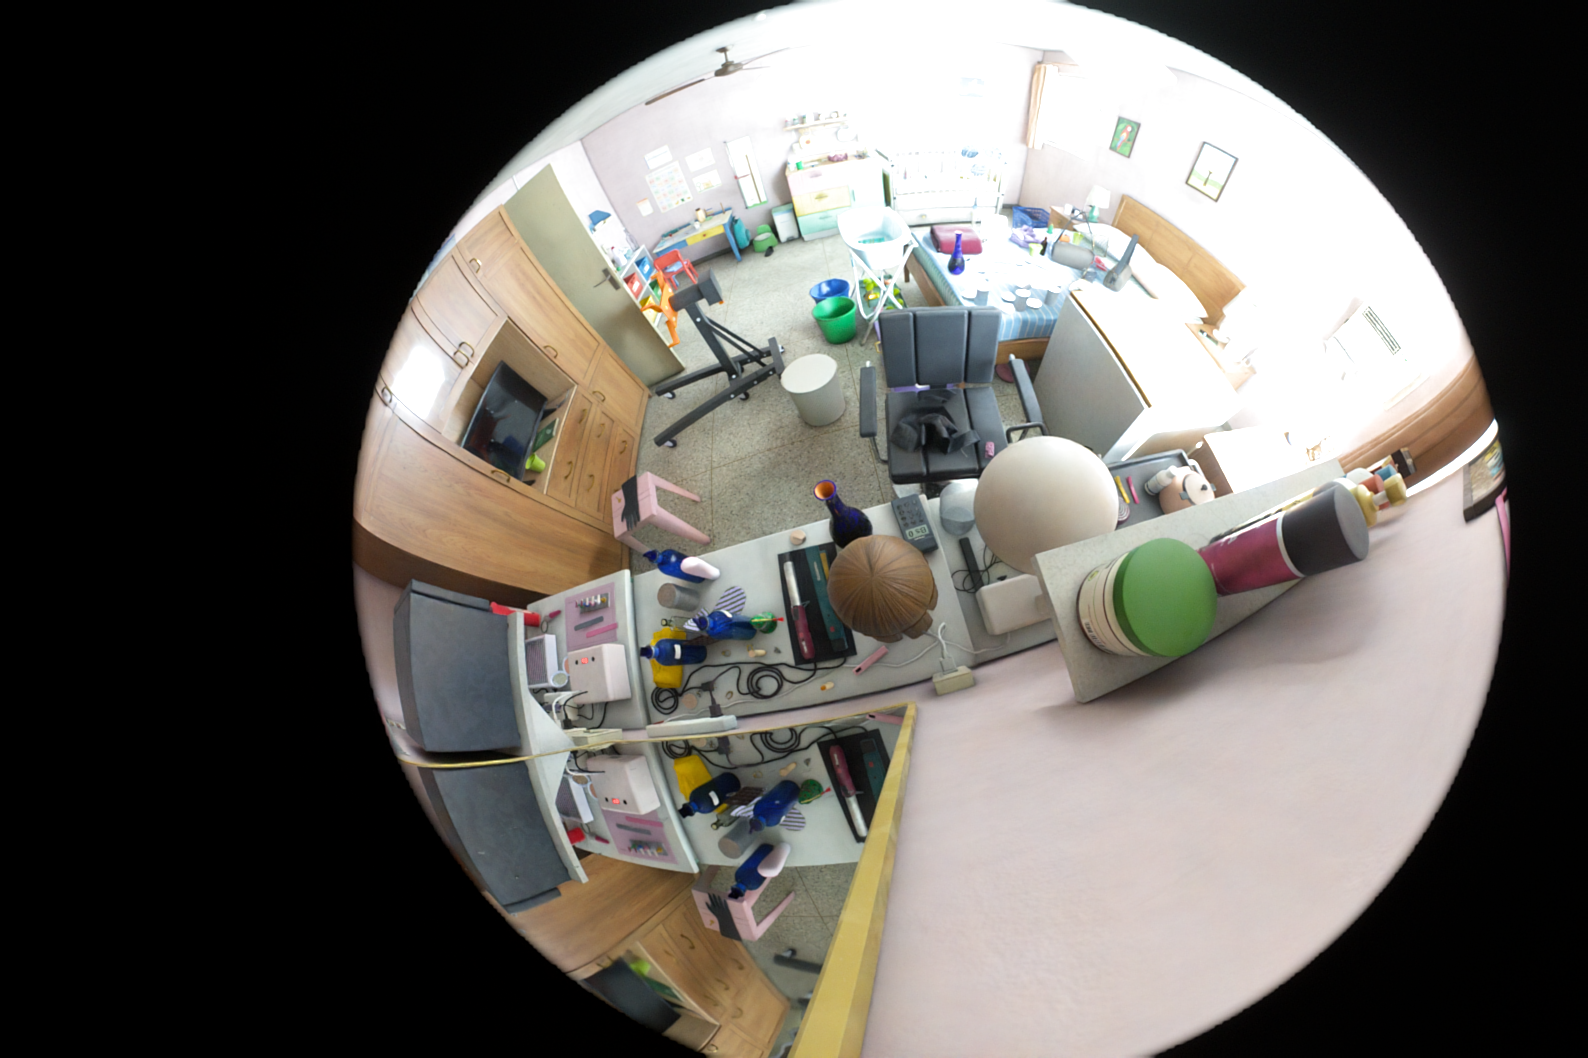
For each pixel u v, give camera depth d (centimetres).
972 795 17.5
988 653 86.5
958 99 155.0
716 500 177.2
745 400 199.3
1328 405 109.0
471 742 16.8
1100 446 144.1
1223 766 10.3
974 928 6.6
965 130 196.3
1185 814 8.7
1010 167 248.4
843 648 80.0
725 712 76.4
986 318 107.0
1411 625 7.4
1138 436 127.9
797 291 238.7
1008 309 154.8
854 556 53.6
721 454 186.6
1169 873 6.2
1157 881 6.1
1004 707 37.1
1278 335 123.5
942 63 105.8
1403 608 9.2
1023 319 157.7
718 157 159.8
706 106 92.8
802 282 243.5
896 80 124.6
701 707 76.4
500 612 58.6
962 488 176.0
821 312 200.2
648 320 157.9
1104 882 7.1
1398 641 7.6
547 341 93.8
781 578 87.6
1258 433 102.6
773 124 146.1
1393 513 27.7
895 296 209.2
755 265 261.0
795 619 78.5
